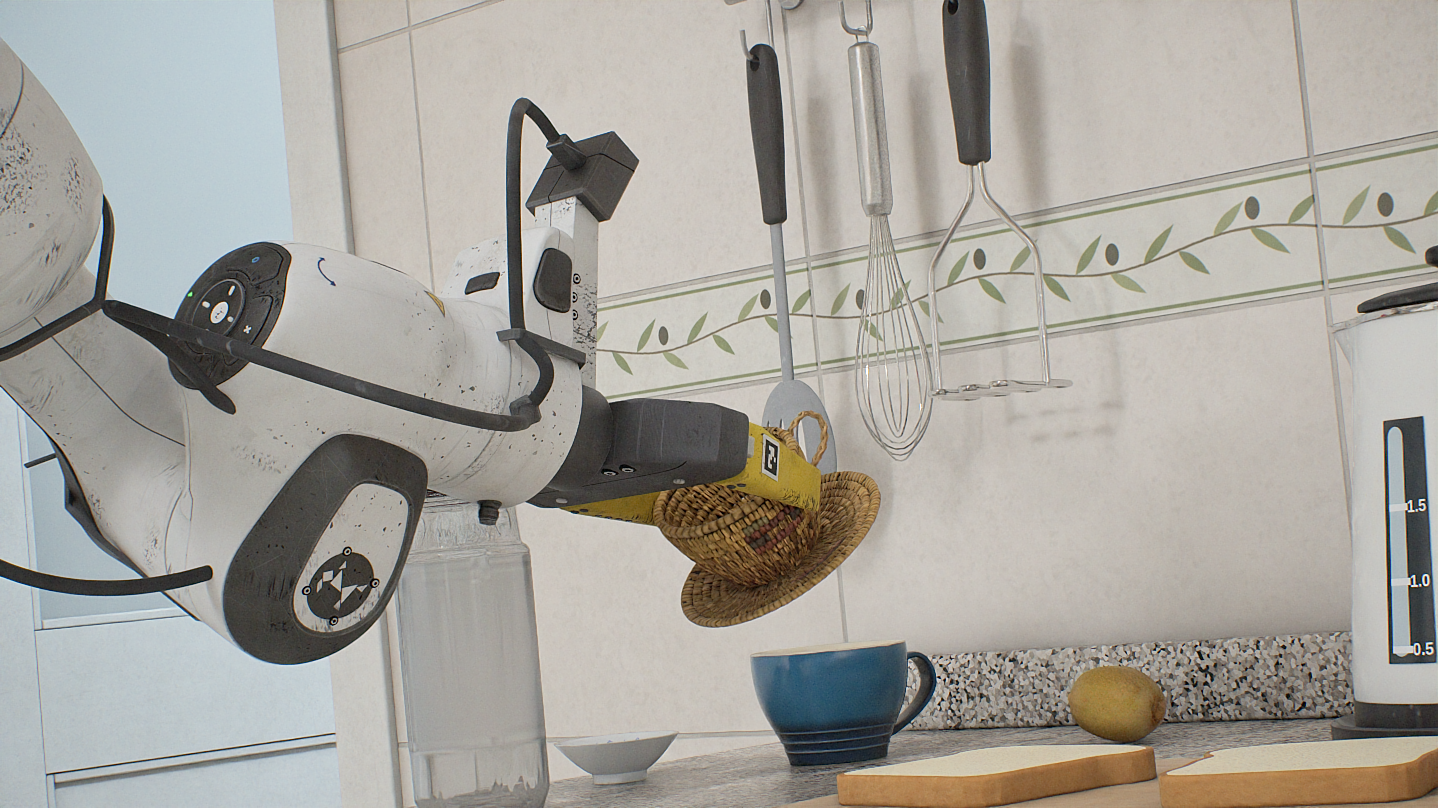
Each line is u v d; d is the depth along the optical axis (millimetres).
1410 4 1486
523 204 2004
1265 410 1557
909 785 1076
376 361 1094
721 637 1868
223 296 1090
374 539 1108
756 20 1834
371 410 1101
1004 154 1686
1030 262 1674
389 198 2115
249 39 3207
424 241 2086
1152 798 1024
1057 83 1657
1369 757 974
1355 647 1202
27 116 959
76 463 1166
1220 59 1573
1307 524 1539
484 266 1212
